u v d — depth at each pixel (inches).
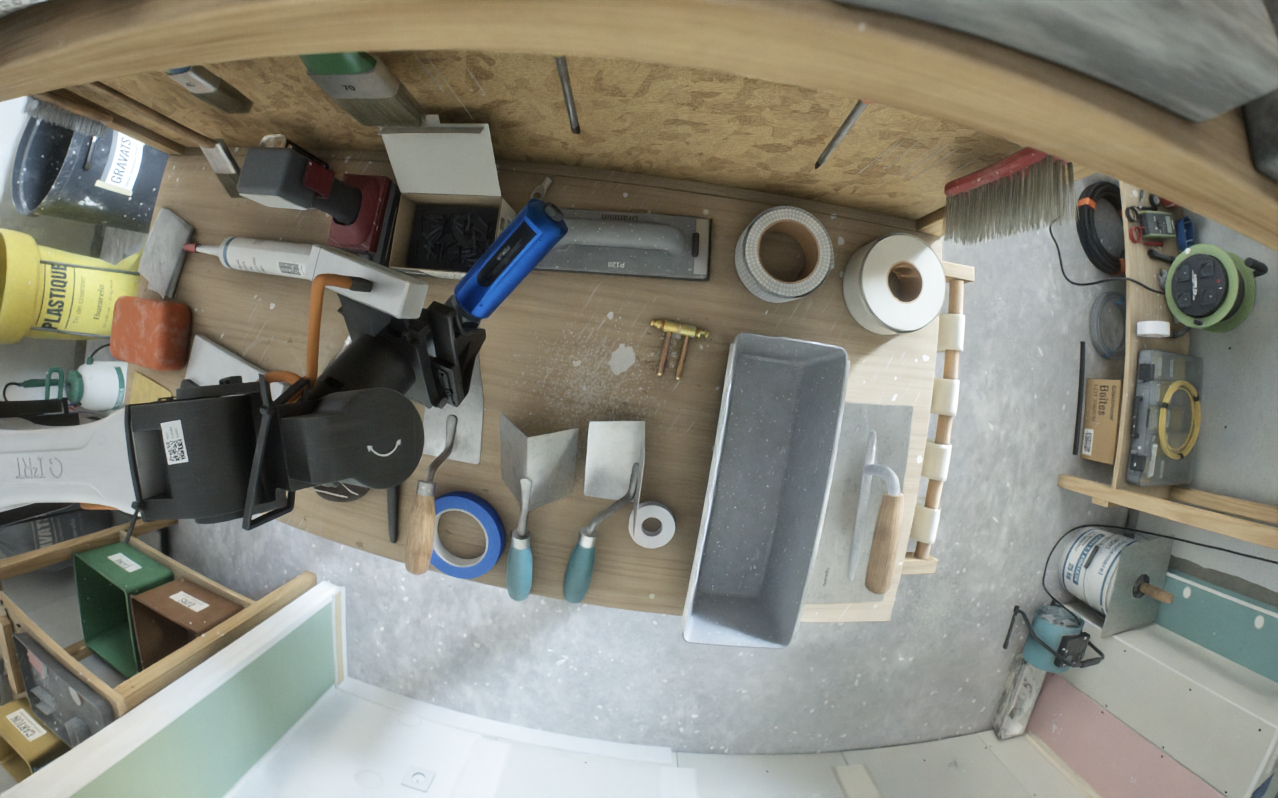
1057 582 49.43
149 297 23.08
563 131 19.70
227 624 34.26
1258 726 15.37
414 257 22.19
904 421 22.29
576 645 49.52
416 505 18.88
